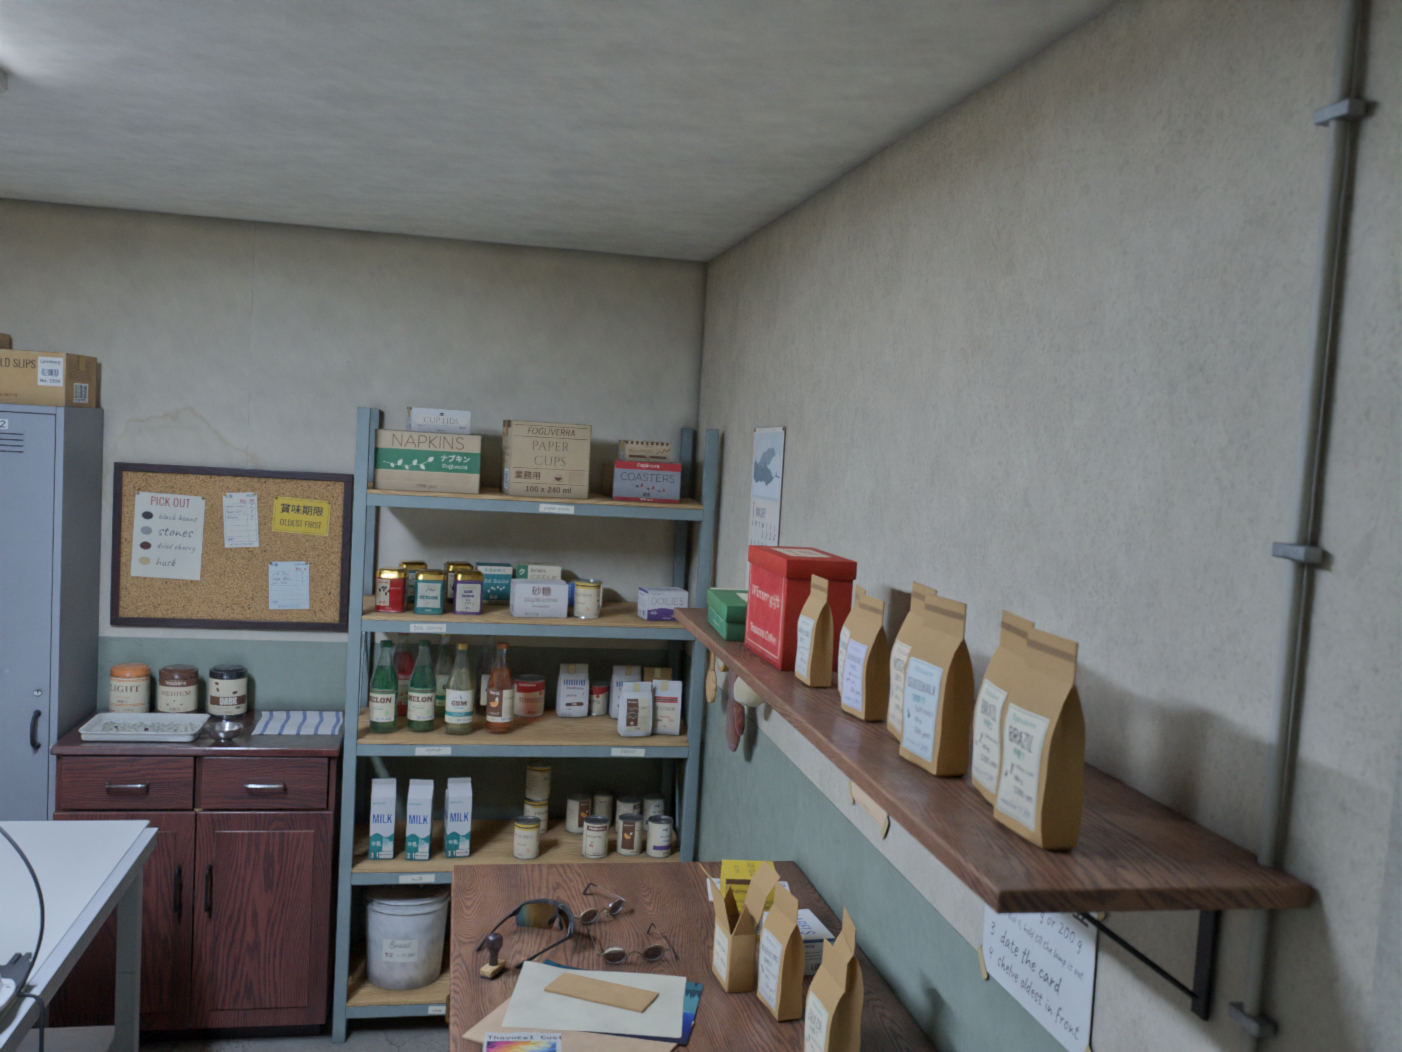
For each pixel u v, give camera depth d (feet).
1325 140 3.709
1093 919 3.961
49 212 11.812
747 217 10.308
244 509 12.349
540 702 12.731
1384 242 3.452
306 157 8.960
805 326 9.248
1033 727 3.806
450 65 6.405
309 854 11.328
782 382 9.835
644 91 6.672
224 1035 11.520
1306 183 3.784
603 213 10.539
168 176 10.051
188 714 11.813
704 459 11.893
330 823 11.355
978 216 6.205
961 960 5.996
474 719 12.434
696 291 13.140
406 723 12.104
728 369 11.843
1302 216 3.796
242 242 12.184
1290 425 3.807
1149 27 4.707
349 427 12.542
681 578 13.236
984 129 6.180
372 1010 11.610
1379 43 3.505
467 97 7.020
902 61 5.879
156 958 11.133
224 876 11.192
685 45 5.837
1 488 10.791
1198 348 4.301
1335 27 3.688
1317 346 3.620
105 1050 9.765
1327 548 3.621
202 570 12.325
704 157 8.173
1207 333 4.253
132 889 9.946
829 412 8.551
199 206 11.484
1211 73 4.298
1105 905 3.457
